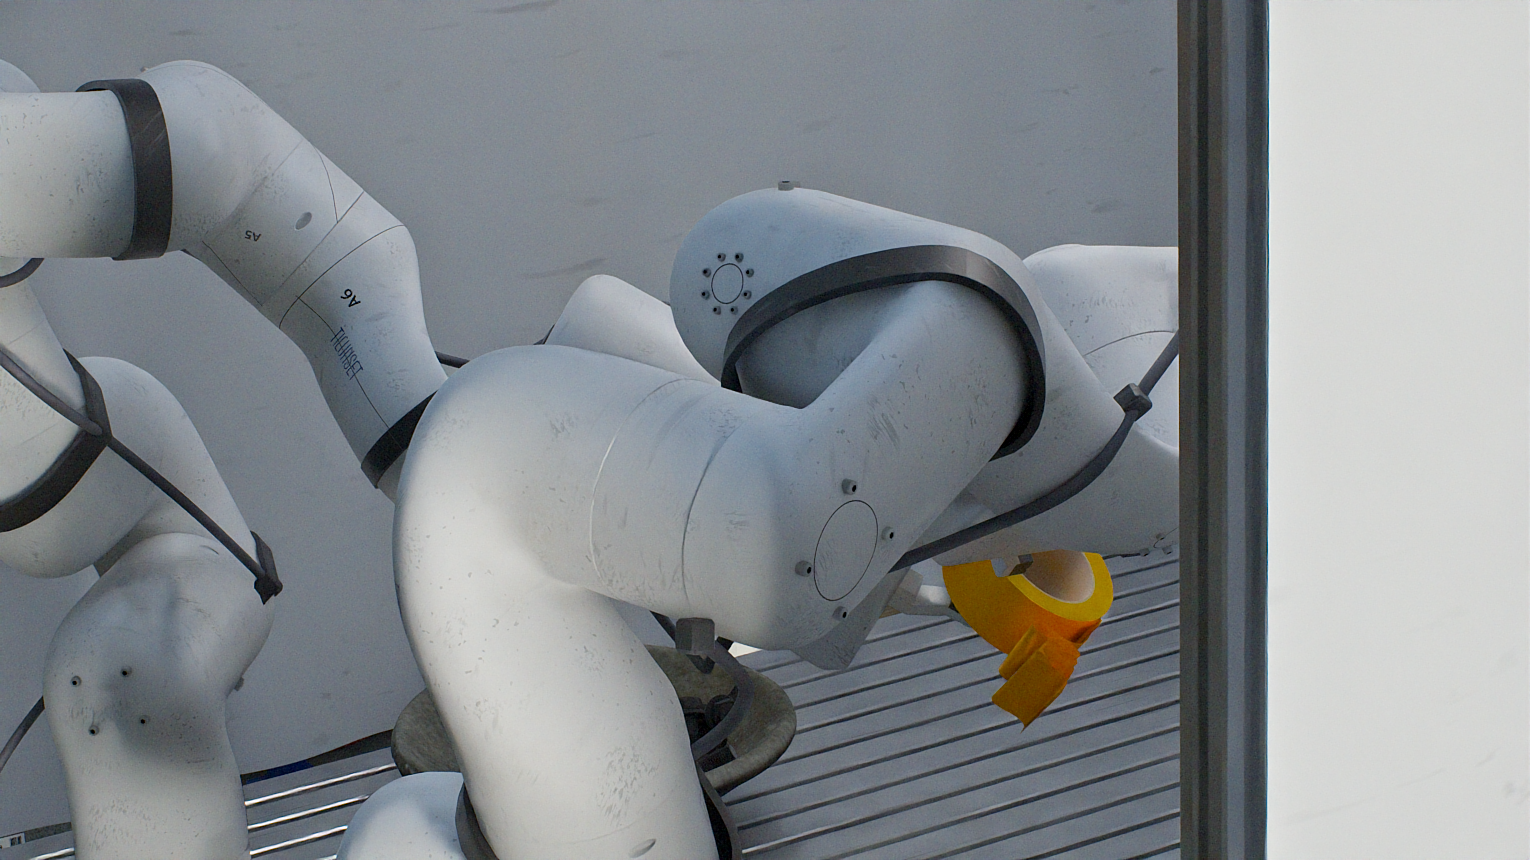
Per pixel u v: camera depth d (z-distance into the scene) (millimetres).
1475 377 893
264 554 1970
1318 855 904
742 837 2283
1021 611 1807
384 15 2324
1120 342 1518
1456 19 858
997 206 2621
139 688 1845
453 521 1249
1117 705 2466
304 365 2359
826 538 1203
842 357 1274
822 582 1208
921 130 2562
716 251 1309
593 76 2414
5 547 1851
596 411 1234
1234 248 861
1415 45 852
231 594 1923
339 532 2411
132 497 1872
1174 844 2252
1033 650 1794
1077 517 1460
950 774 2365
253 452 2351
